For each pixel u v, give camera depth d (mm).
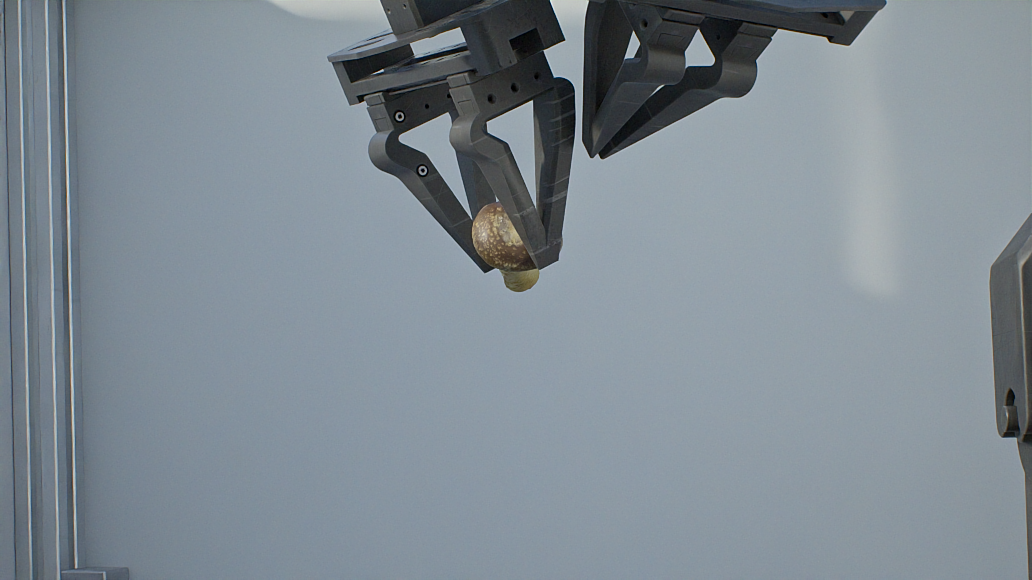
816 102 1628
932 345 1593
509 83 968
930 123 1597
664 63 924
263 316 1787
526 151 1708
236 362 1794
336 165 1766
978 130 1585
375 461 1748
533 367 1702
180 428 1812
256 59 1794
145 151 1829
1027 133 1572
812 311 1625
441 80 989
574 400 1690
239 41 1800
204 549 1801
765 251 1639
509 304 1711
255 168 1792
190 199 1813
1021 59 1575
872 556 1605
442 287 1731
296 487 1773
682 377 1660
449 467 1726
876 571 1604
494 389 1714
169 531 1813
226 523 1794
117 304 1835
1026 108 1573
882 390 1605
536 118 995
